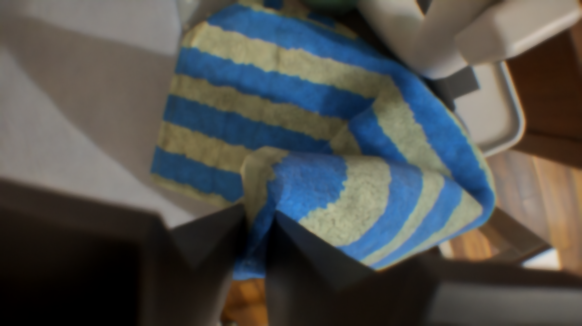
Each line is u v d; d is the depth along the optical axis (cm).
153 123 31.5
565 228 109.2
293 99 28.5
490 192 24.5
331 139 28.2
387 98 25.0
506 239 34.6
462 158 24.9
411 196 16.9
